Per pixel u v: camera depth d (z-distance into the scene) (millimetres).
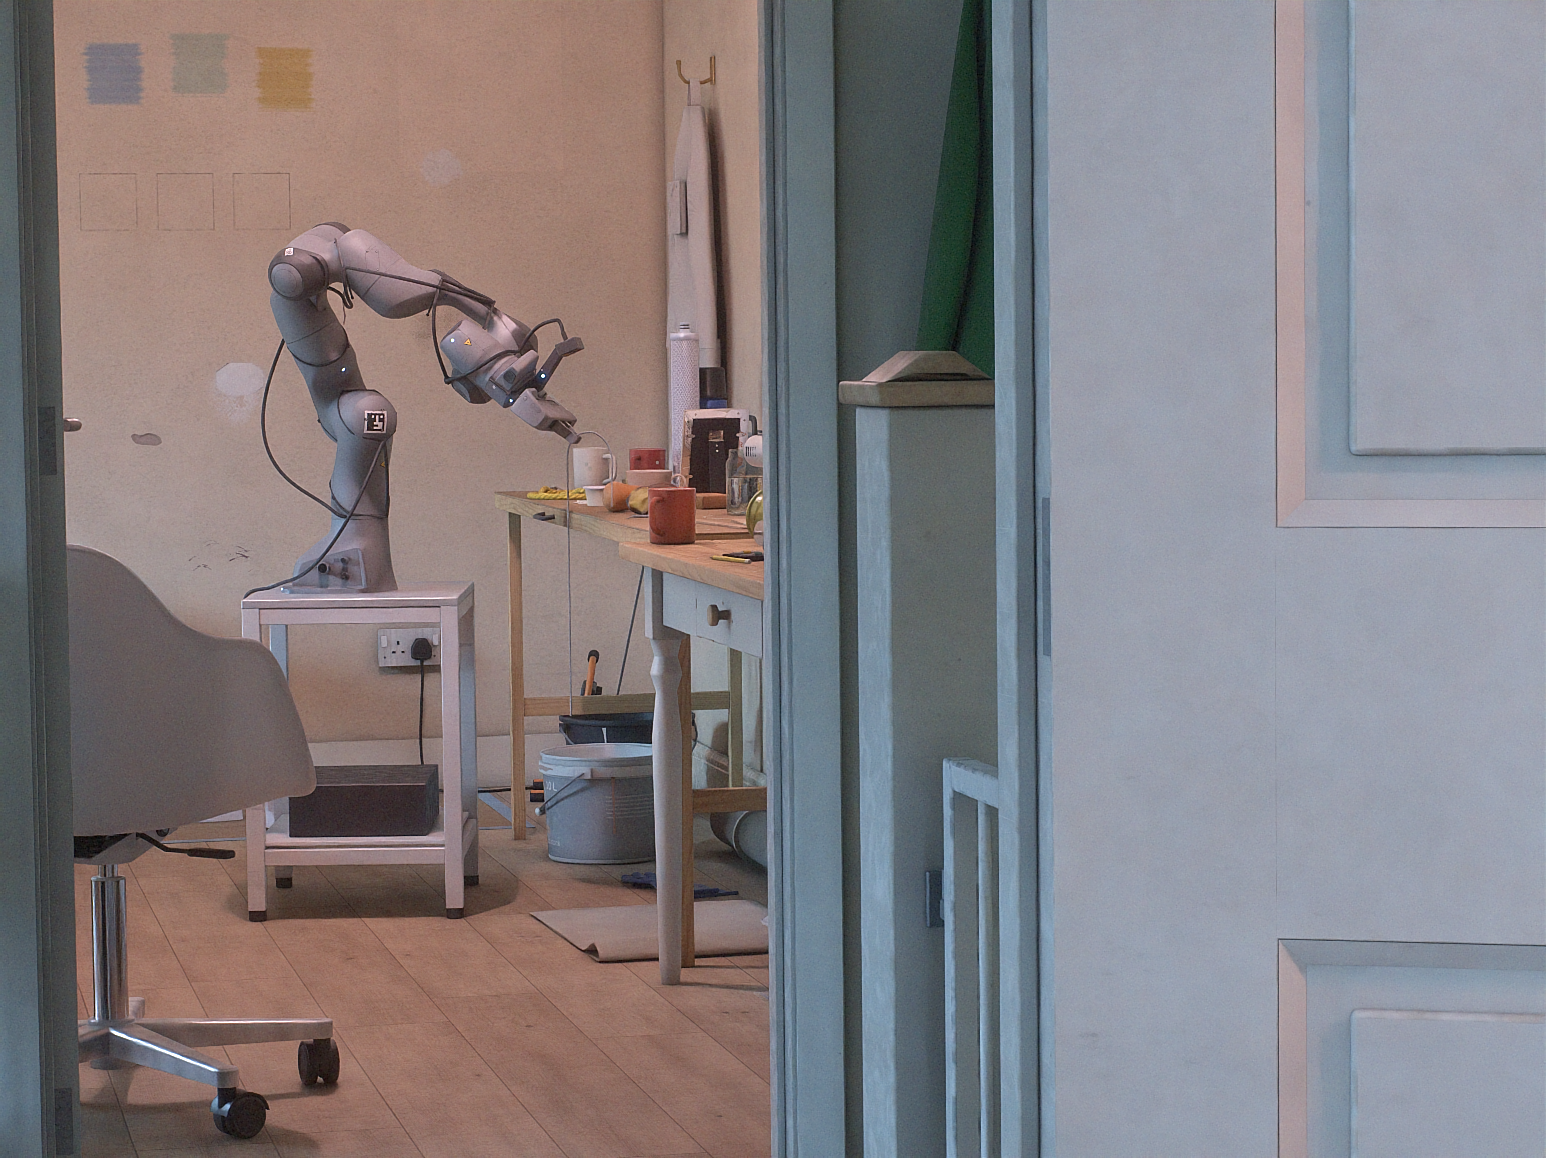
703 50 8815
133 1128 5359
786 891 4392
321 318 7280
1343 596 1731
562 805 7920
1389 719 1730
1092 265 1747
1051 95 1746
